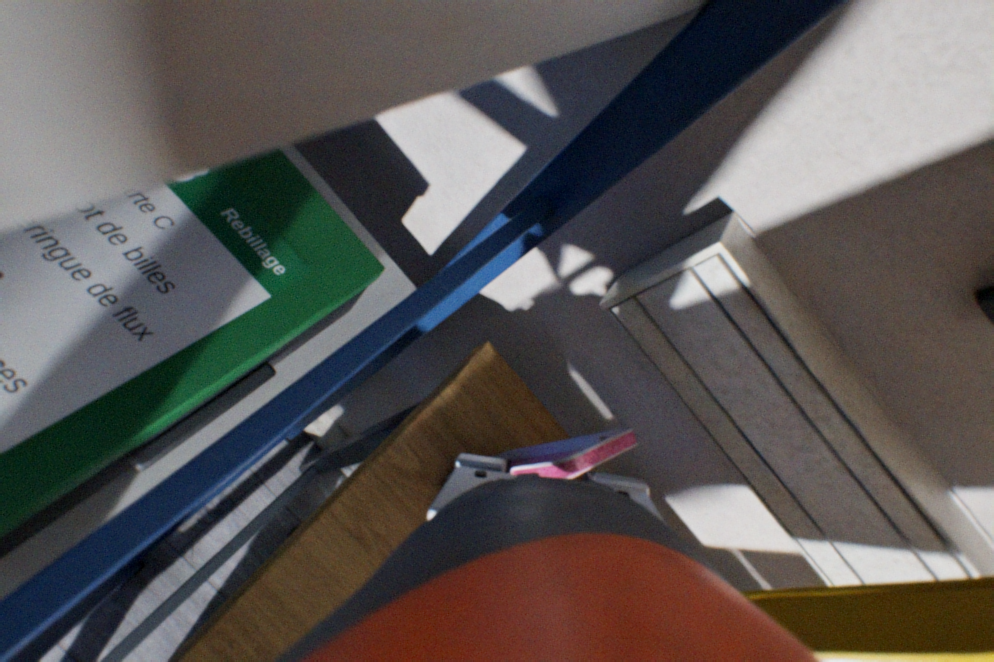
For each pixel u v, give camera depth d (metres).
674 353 0.316
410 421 0.351
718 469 0.425
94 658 0.803
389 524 0.313
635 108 0.204
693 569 0.067
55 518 0.245
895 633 0.125
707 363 0.305
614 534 0.073
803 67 0.228
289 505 1.044
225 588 0.929
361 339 0.163
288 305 0.284
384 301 0.421
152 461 0.244
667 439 0.442
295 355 0.357
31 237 0.226
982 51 0.194
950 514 0.295
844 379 0.283
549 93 0.310
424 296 0.186
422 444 0.348
